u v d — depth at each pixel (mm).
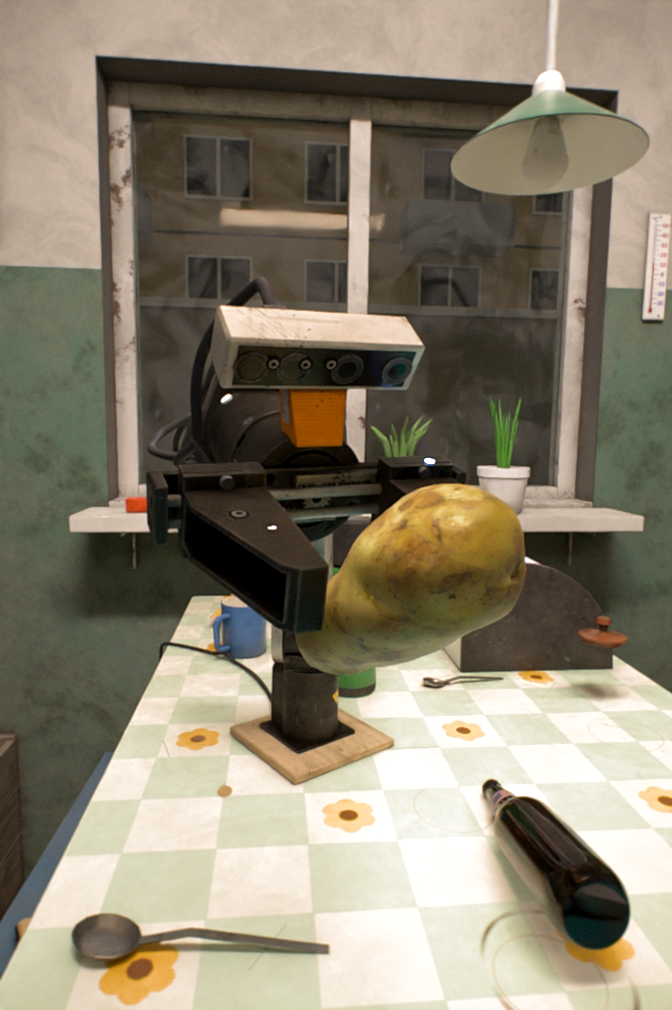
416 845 601
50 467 1476
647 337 1571
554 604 1036
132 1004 431
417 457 304
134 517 1347
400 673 1031
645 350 1575
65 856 579
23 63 1370
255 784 701
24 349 1440
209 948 479
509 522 185
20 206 1403
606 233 1547
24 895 959
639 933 499
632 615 1657
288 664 767
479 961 470
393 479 290
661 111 1508
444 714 883
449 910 520
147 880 550
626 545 1632
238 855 584
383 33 1430
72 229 1419
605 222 1552
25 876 1589
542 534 1607
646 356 1577
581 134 884
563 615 1040
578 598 1039
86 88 1387
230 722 850
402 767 741
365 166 1556
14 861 1524
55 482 1481
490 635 1032
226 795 680
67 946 479
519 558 189
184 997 437
